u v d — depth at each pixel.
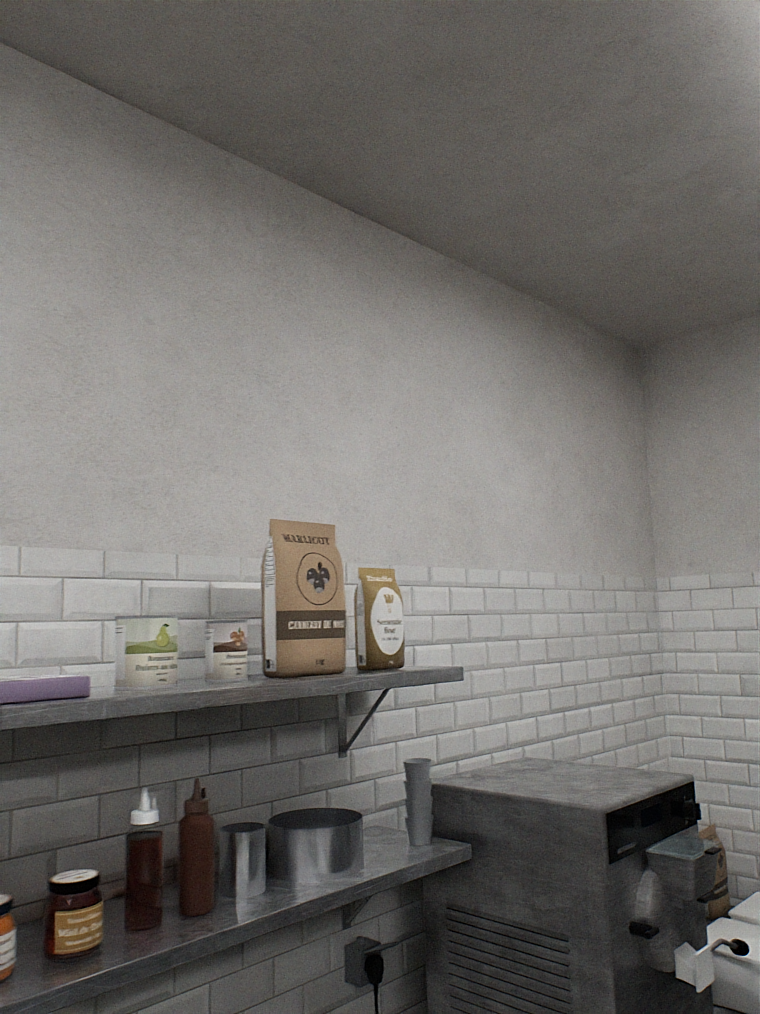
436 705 2.056
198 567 1.599
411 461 2.102
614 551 2.823
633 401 3.072
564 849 1.556
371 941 1.766
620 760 2.679
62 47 1.453
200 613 1.590
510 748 2.257
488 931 1.661
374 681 1.516
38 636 1.358
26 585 1.354
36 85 1.476
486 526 2.302
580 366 2.809
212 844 1.315
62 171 1.493
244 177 1.809
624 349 3.071
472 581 2.225
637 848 1.583
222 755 1.587
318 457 1.867
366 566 1.937
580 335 2.836
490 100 1.637
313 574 1.551
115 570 1.472
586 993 1.500
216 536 1.639
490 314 2.448
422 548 2.091
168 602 1.542
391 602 1.721
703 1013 1.701
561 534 2.586
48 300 1.443
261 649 1.685
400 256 2.172
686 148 1.825
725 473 2.885
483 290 2.436
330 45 1.469
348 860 1.469
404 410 2.107
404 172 1.886
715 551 2.887
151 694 1.188
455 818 1.744
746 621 2.792
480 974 1.666
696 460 2.962
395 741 1.935
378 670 1.648
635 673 2.825
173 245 1.650
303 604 1.526
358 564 1.918
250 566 1.691
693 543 2.945
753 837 2.719
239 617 1.655
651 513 3.066
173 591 1.553
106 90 1.571
